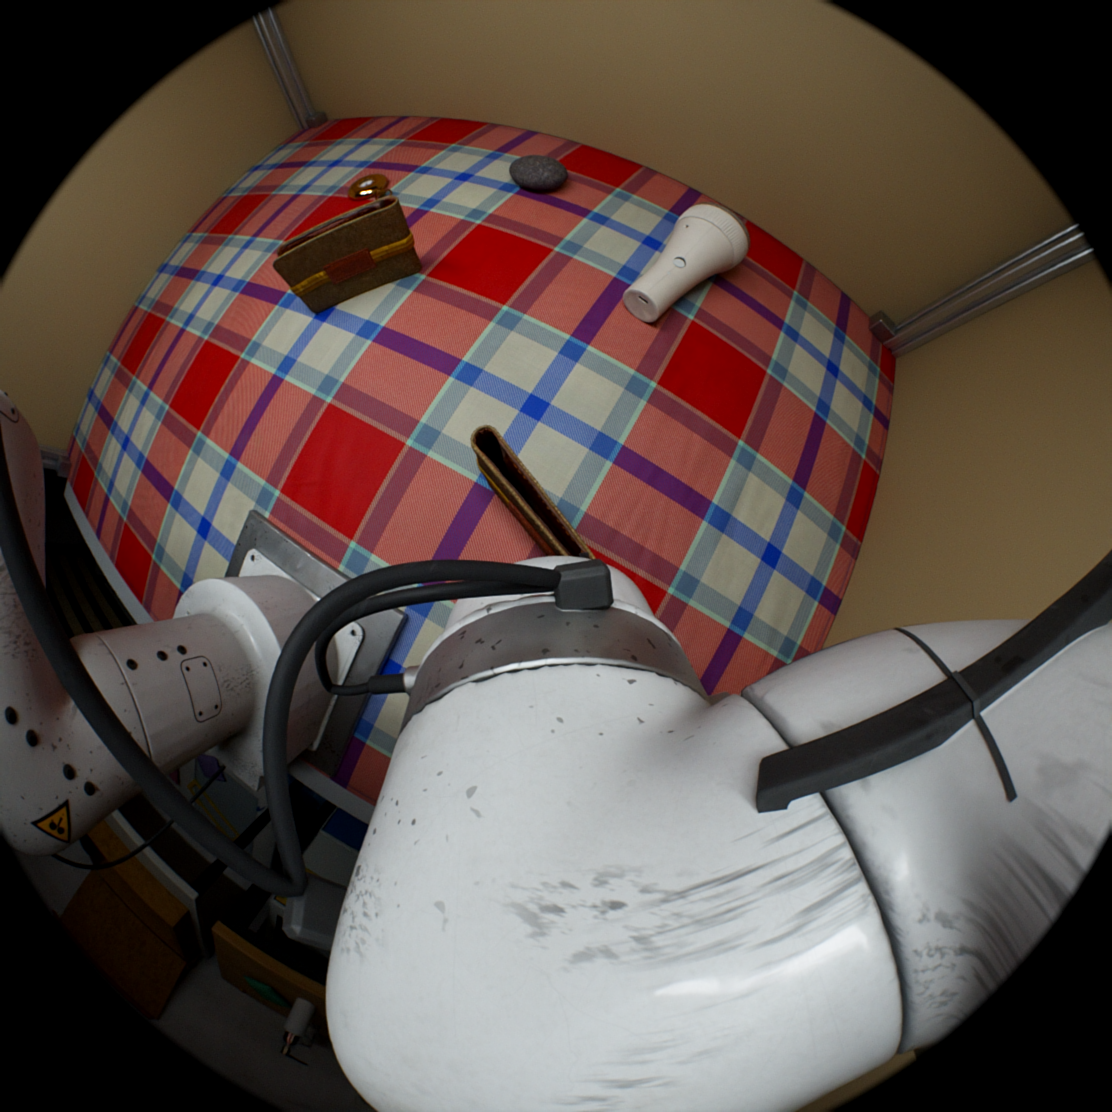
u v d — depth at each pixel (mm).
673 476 285
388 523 268
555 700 53
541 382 278
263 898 327
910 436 268
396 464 269
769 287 297
